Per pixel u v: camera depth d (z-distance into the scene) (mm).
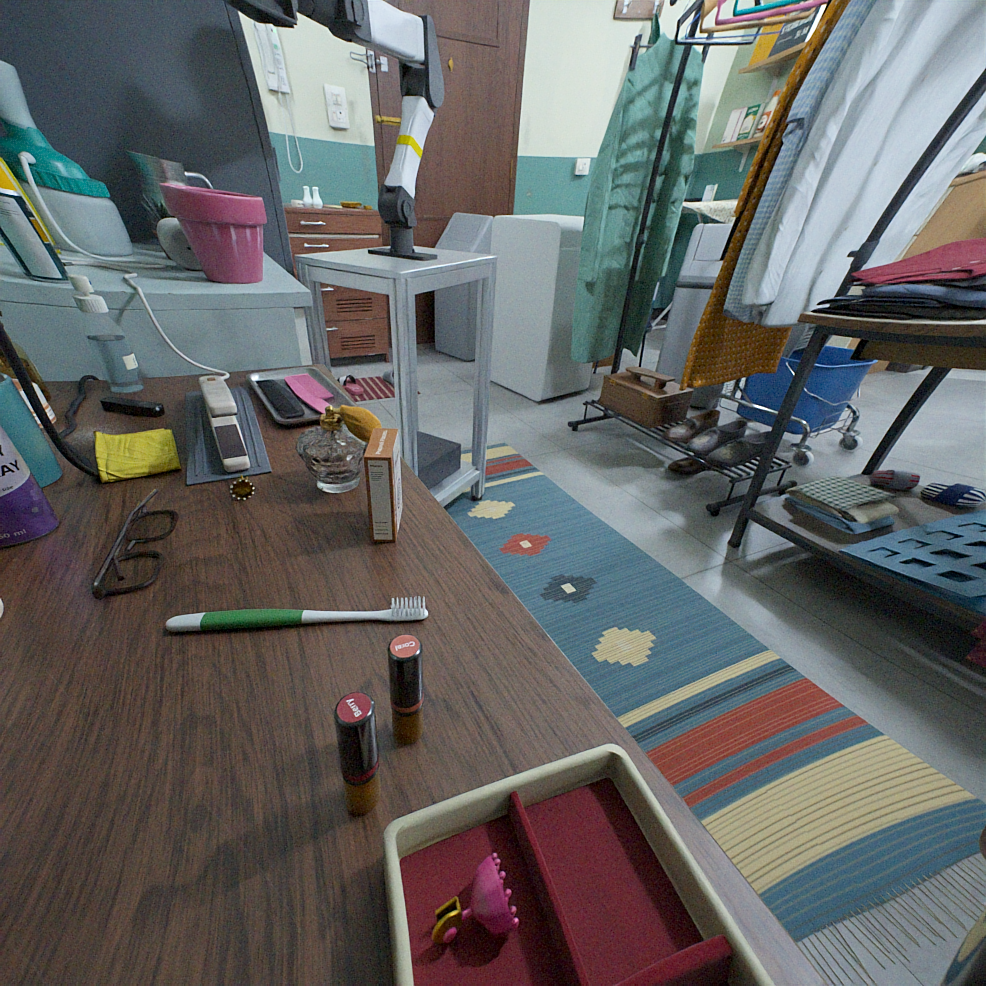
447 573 450
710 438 2022
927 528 1577
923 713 1264
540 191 3712
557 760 283
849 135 1444
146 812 288
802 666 1332
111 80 1161
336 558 465
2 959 260
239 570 448
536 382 2821
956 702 1302
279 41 2828
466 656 372
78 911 264
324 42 2895
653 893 256
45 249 782
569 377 2875
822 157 1434
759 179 1561
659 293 4627
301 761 305
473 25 3147
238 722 326
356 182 3184
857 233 1634
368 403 2795
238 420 714
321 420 532
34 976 254
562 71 3452
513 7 3208
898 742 1197
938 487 1714
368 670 360
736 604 1509
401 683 286
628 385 2277
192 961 246
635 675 1272
